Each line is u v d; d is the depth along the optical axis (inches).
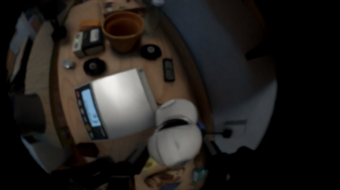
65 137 29.91
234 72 6.93
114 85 10.81
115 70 13.74
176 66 15.67
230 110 7.84
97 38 11.82
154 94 13.70
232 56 6.74
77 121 10.48
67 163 23.29
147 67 14.70
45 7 3.79
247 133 3.29
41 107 8.43
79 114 10.90
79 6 17.09
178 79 15.04
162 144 2.28
